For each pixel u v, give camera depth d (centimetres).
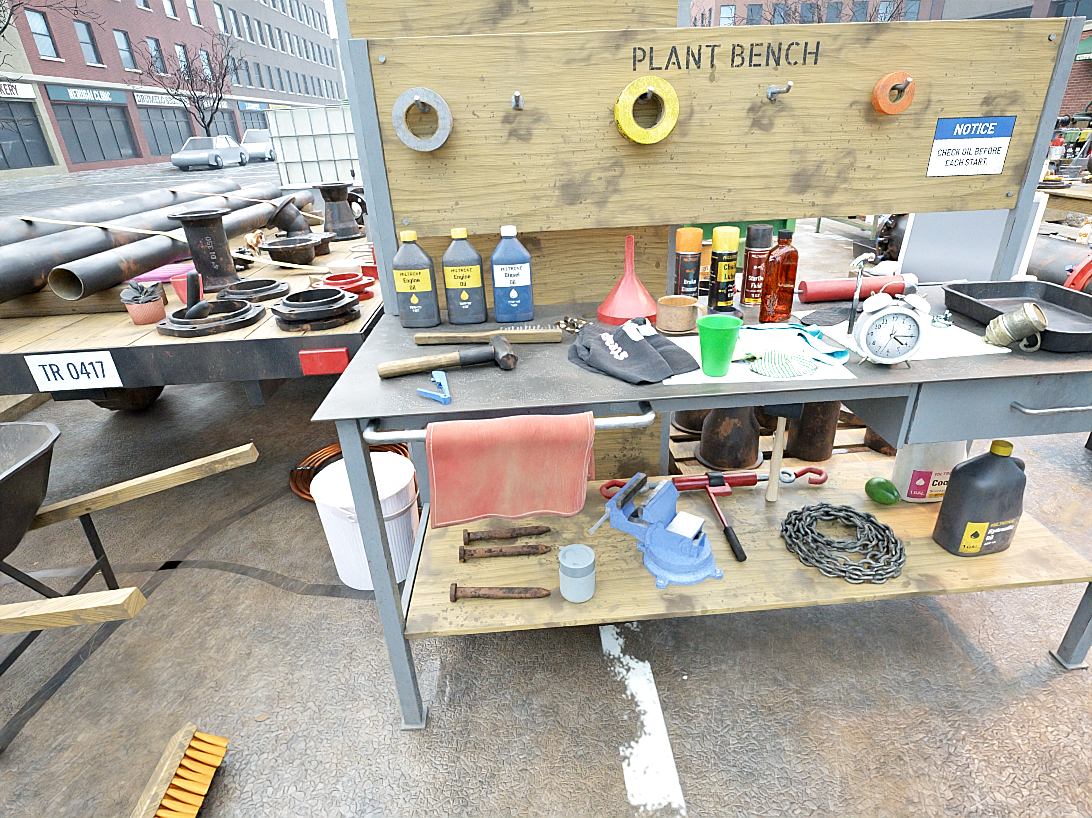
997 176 154.8
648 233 173.7
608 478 210.0
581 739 139.1
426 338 135.3
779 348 122.0
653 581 143.7
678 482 174.6
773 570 145.5
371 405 107.6
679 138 145.6
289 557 203.2
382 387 115.0
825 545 153.2
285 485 245.1
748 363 118.9
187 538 214.9
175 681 158.1
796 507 168.5
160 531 219.4
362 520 116.6
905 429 117.4
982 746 133.5
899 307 108.9
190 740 130.4
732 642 163.2
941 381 108.6
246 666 161.9
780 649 160.4
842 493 173.8
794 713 143.0
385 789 130.1
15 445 163.2
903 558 142.8
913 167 152.4
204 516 227.1
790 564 147.2
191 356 186.0
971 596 174.9
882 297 108.9
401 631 130.2
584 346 126.6
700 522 144.4
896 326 111.0
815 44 138.6
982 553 146.5
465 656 162.3
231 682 157.2
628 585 142.8
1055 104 147.1
